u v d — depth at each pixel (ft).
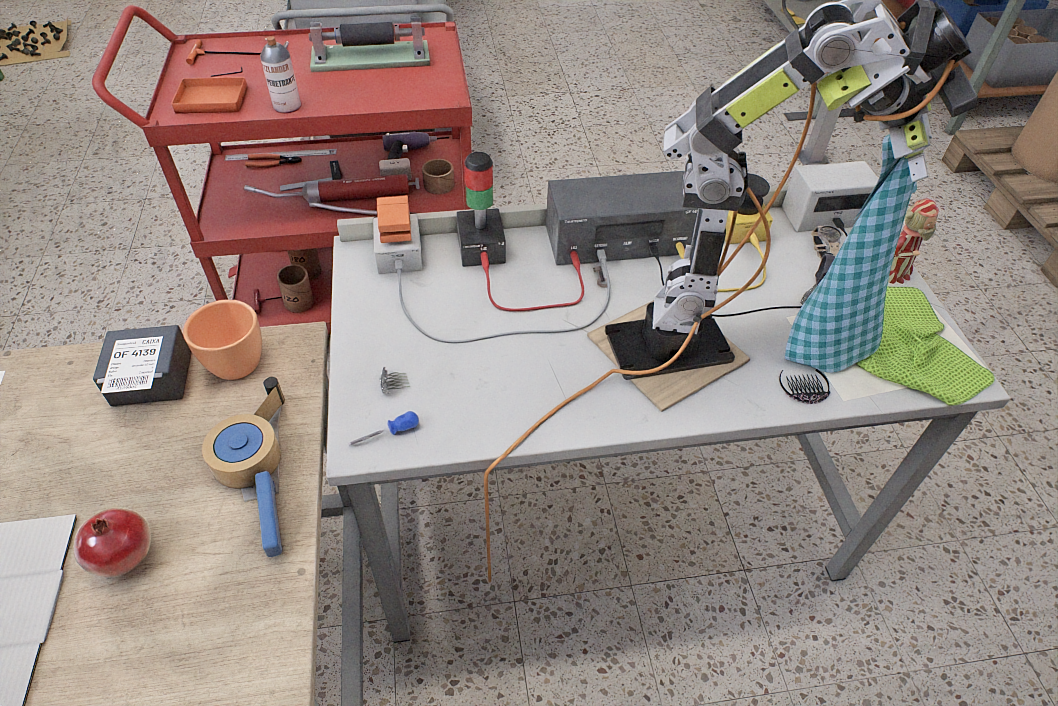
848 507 5.961
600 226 4.763
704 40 12.641
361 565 5.623
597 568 6.273
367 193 6.757
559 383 4.306
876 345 4.370
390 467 3.907
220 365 4.095
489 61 12.017
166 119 5.652
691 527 6.544
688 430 4.102
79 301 8.245
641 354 4.381
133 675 3.191
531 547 6.389
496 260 4.944
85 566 3.320
